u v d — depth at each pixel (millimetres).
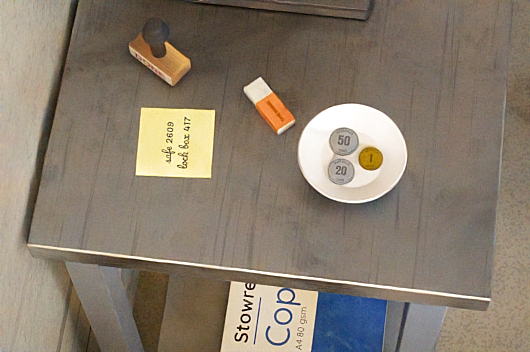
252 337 1896
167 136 1466
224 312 2020
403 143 1430
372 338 1891
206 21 1521
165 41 1442
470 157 1449
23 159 1414
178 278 2042
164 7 1529
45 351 1619
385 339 1998
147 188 1444
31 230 1429
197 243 1418
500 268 2164
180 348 2000
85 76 1498
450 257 1406
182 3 1531
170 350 1999
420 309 1496
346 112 1451
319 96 1481
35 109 1441
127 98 1486
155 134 1467
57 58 1512
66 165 1457
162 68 1473
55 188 1446
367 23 1515
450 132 1461
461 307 1415
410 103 1476
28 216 1463
